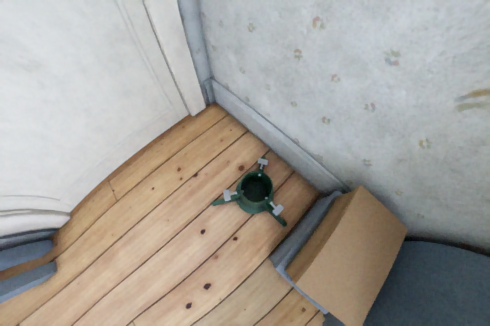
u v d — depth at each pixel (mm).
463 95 157
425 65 167
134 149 729
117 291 475
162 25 430
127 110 576
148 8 369
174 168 730
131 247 568
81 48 310
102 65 394
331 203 491
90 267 505
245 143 790
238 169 729
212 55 638
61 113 368
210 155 761
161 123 756
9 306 451
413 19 150
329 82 342
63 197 525
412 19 150
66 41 278
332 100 368
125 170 723
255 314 470
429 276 262
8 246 459
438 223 280
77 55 313
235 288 516
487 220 219
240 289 514
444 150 204
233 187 692
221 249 580
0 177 344
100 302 447
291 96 468
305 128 514
